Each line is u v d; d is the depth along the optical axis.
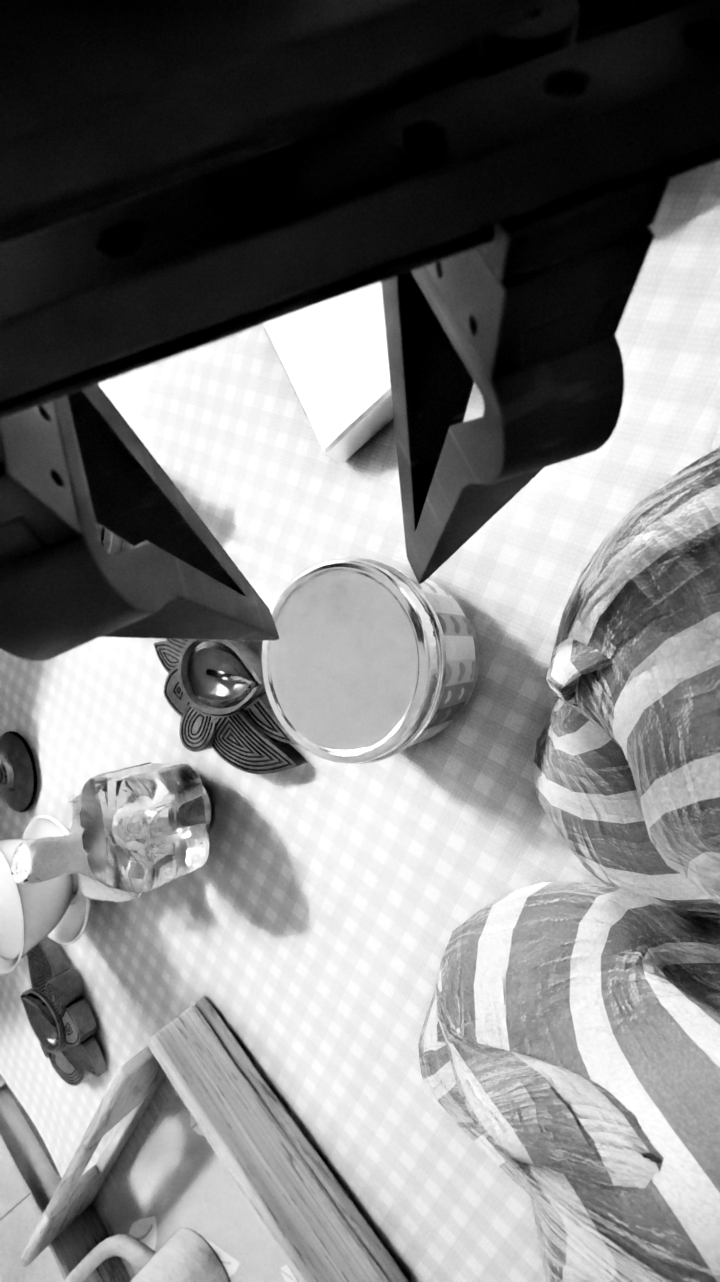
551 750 0.175
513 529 0.198
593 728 0.157
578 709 0.147
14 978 0.466
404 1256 0.255
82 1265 0.317
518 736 0.206
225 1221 0.310
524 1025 0.147
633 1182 0.106
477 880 0.218
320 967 0.270
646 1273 0.100
